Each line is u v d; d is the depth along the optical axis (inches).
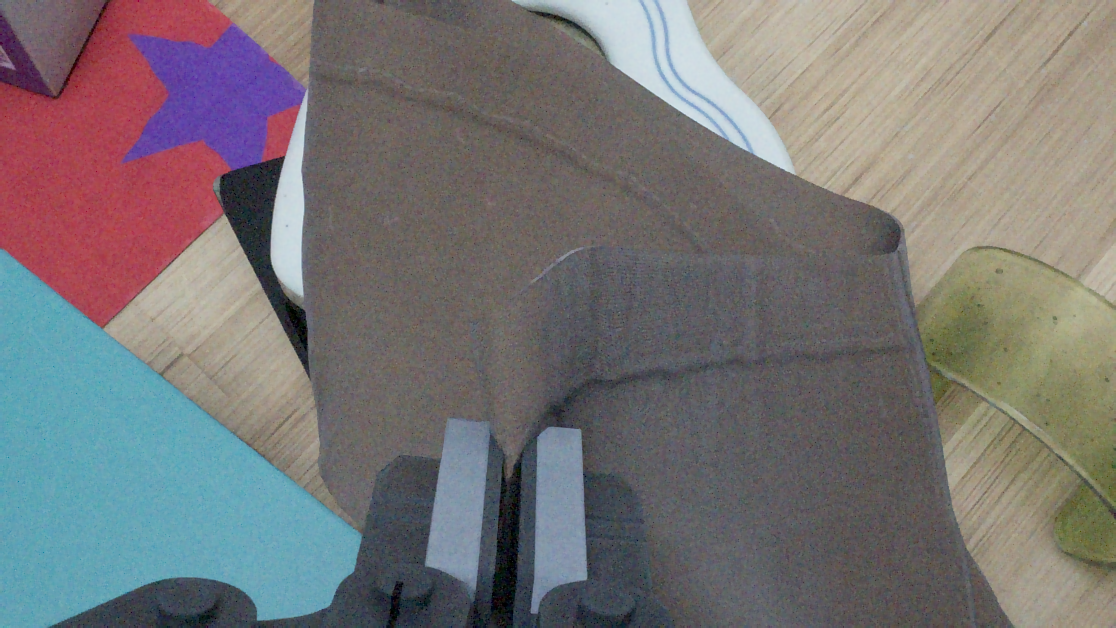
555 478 6.32
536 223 11.98
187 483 9.70
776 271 10.35
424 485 6.48
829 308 10.89
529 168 12.20
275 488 9.70
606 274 7.76
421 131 12.28
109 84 14.58
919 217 14.26
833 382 10.90
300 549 9.57
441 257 11.79
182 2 14.91
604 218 12.07
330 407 11.13
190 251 14.01
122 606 4.99
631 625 5.23
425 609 5.19
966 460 13.43
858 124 14.60
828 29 14.97
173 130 14.41
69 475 9.70
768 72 14.78
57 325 10.07
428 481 6.52
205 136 14.39
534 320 6.68
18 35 13.33
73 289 13.82
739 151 13.01
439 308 11.57
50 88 14.29
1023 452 13.47
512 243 11.87
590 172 12.28
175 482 9.70
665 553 8.08
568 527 5.93
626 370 8.11
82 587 9.45
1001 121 14.64
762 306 10.17
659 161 12.54
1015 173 14.45
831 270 10.93
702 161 12.83
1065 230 14.25
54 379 9.93
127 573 9.49
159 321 13.76
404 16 12.54
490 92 12.38
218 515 9.63
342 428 10.88
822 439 10.79
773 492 10.21
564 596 5.36
